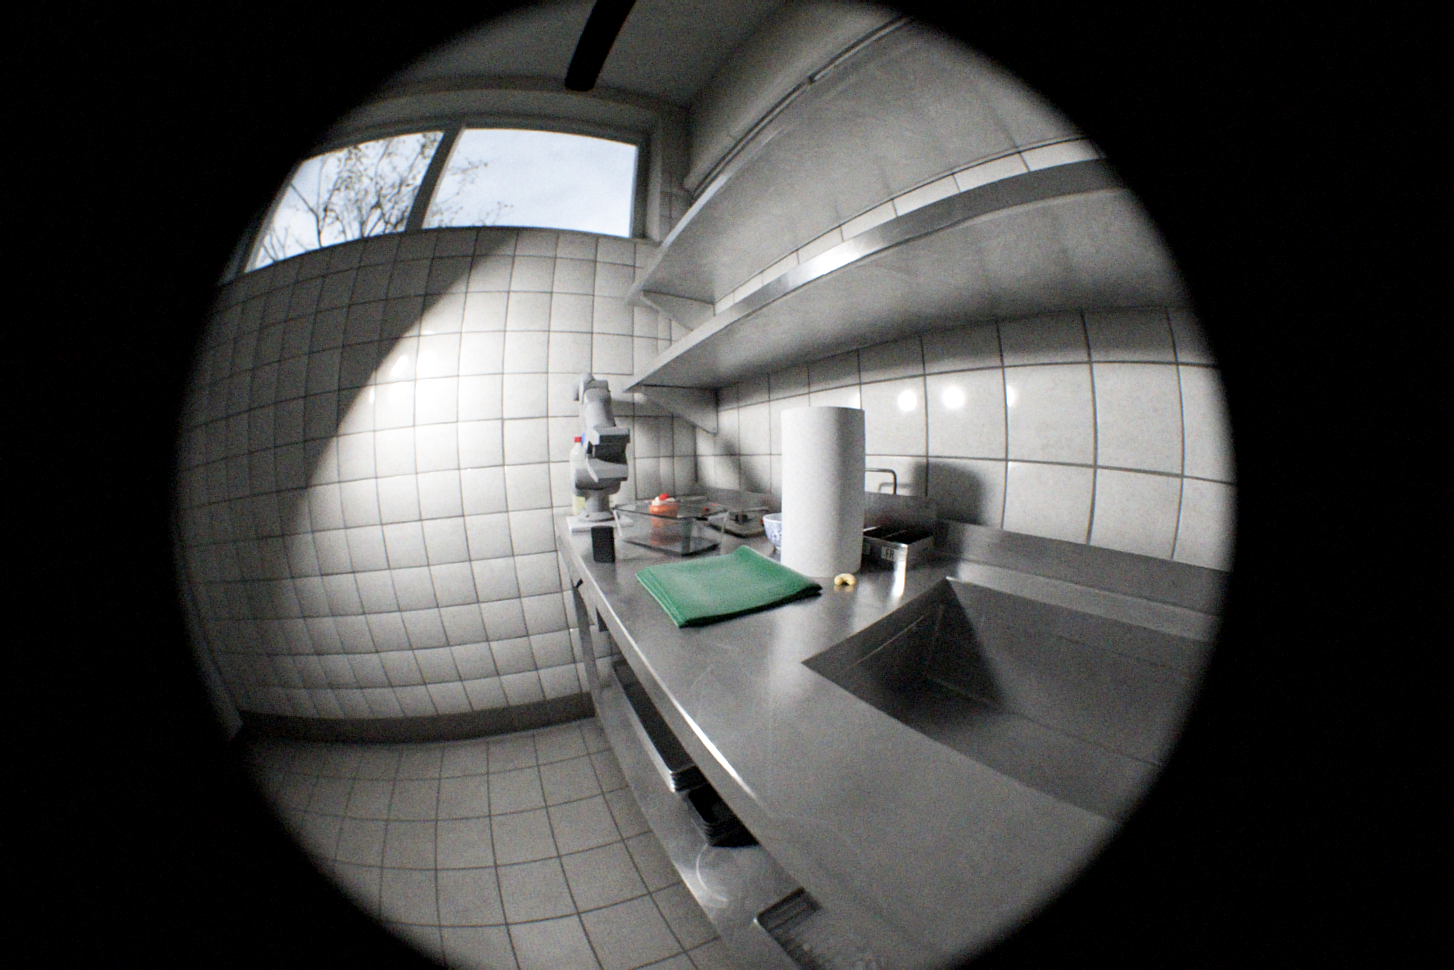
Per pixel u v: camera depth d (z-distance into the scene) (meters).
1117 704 0.147
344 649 0.699
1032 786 0.162
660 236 1.111
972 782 0.103
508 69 0.505
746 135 0.697
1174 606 0.128
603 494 0.829
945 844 0.075
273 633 0.515
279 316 0.430
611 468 0.643
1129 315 0.163
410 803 0.561
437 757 0.809
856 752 0.150
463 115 0.634
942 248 0.234
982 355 0.404
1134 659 0.143
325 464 0.650
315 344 0.556
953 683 0.372
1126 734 0.120
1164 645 0.108
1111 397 0.227
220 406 0.322
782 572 0.420
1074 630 0.225
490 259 0.830
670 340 1.202
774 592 0.378
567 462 1.080
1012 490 0.395
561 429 1.056
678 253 0.745
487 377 0.910
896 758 0.138
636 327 1.130
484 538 0.966
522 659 1.056
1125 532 0.226
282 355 0.480
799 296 0.409
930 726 0.311
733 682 0.231
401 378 0.762
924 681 0.402
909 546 0.426
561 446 1.063
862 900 0.062
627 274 1.079
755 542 0.640
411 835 0.445
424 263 0.713
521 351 0.951
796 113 0.281
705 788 0.606
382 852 0.327
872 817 0.104
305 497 0.614
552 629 1.105
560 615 1.117
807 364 0.765
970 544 0.440
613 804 0.789
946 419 0.487
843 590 0.390
